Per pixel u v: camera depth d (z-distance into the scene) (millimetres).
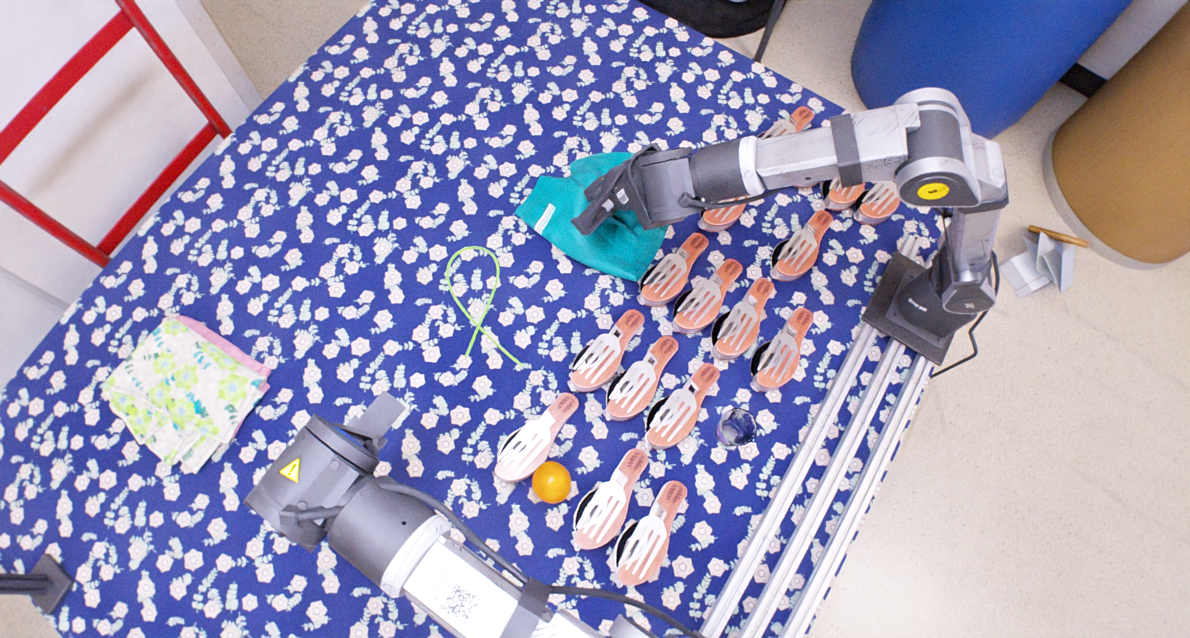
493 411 837
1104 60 1876
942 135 531
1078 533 1496
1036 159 1906
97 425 806
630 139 999
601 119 1011
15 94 933
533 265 915
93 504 768
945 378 1634
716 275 896
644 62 1056
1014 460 1560
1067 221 1816
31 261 1115
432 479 803
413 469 806
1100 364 1664
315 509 384
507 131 996
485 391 846
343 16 2003
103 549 749
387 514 387
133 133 1199
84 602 724
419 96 1015
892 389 867
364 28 1064
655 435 796
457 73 1034
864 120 561
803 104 1038
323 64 1034
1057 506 1520
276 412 825
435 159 973
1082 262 1779
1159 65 1412
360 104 1006
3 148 763
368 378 847
